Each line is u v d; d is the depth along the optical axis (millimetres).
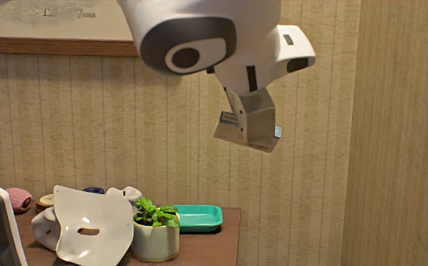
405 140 779
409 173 753
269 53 722
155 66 672
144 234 1016
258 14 664
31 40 1186
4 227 923
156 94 1223
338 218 1271
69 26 1184
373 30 1018
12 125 1259
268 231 1288
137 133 1247
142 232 1016
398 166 812
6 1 557
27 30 1191
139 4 669
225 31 656
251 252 1304
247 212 1280
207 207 1222
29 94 1239
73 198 1072
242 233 1293
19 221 1183
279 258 1304
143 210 1047
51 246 1058
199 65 676
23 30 1192
